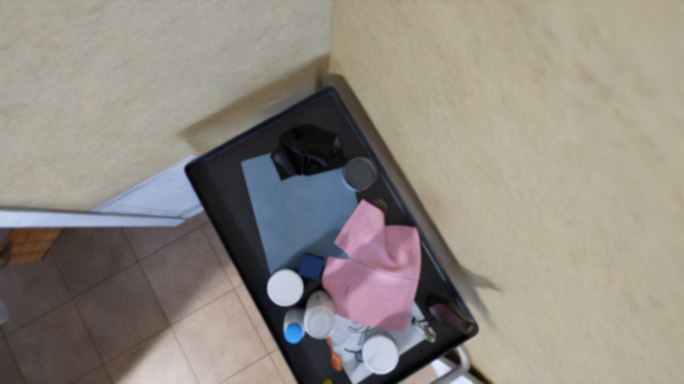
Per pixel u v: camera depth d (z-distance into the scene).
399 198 0.798
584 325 0.447
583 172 0.314
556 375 0.617
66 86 0.503
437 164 0.609
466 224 0.631
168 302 1.611
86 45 0.456
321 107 0.846
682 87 0.209
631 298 0.343
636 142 0.254
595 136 0.282
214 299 1.613
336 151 0.820
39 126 0.551
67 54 0.454
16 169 0.622
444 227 0.755
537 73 0.302
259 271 0.798
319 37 0.759
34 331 1.594
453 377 0.750
